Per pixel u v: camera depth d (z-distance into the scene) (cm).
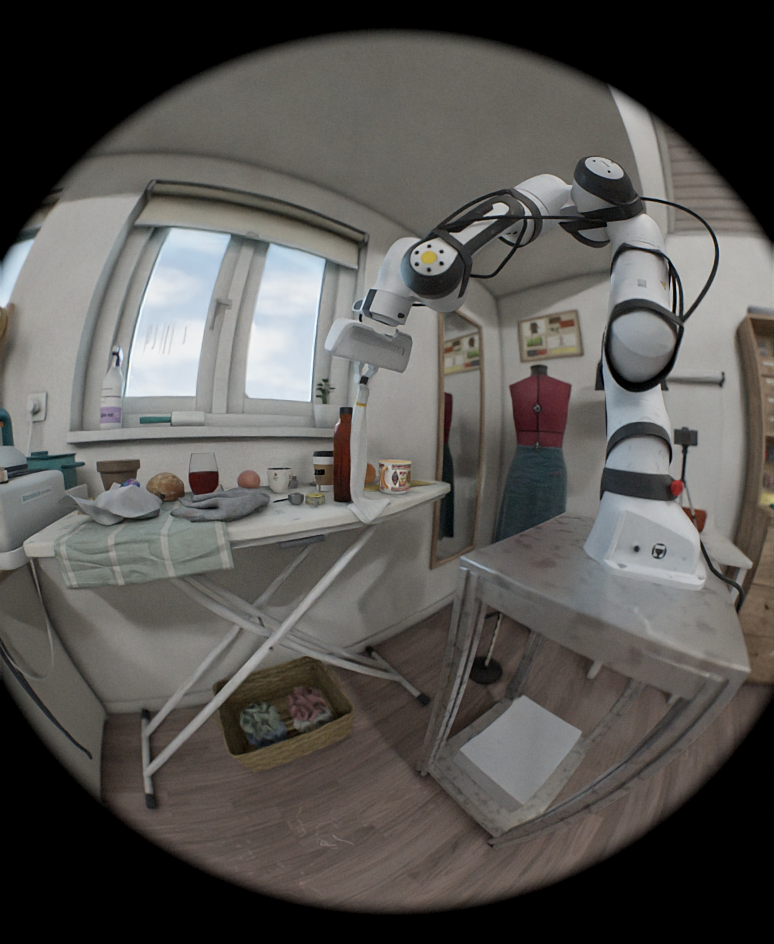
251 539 34.8
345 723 54.5
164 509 36.3
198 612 59.3
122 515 24.2
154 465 50.6
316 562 87.6
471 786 30.0
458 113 24.8
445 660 36.2
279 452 75.6
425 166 53.1
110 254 25.5
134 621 43.7
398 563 115.0
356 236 80.2
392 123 31.9
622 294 20.0
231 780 28.0
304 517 41.1
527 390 110.4
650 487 22.3
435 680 86.1
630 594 18.6
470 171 52.5
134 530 24.0
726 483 53.0
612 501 27.7
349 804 29.9
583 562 28.5
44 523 16.0
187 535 27.8
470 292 133.7
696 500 67.0
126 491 26.3
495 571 29.1
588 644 17.0
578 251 82.8
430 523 126.6
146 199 25.5
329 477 64.4
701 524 54.7
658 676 9.5
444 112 25.3
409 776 41.3
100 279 26.8
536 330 136.7
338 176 58.0
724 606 9.1
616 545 25.5
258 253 66.3
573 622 19.1
